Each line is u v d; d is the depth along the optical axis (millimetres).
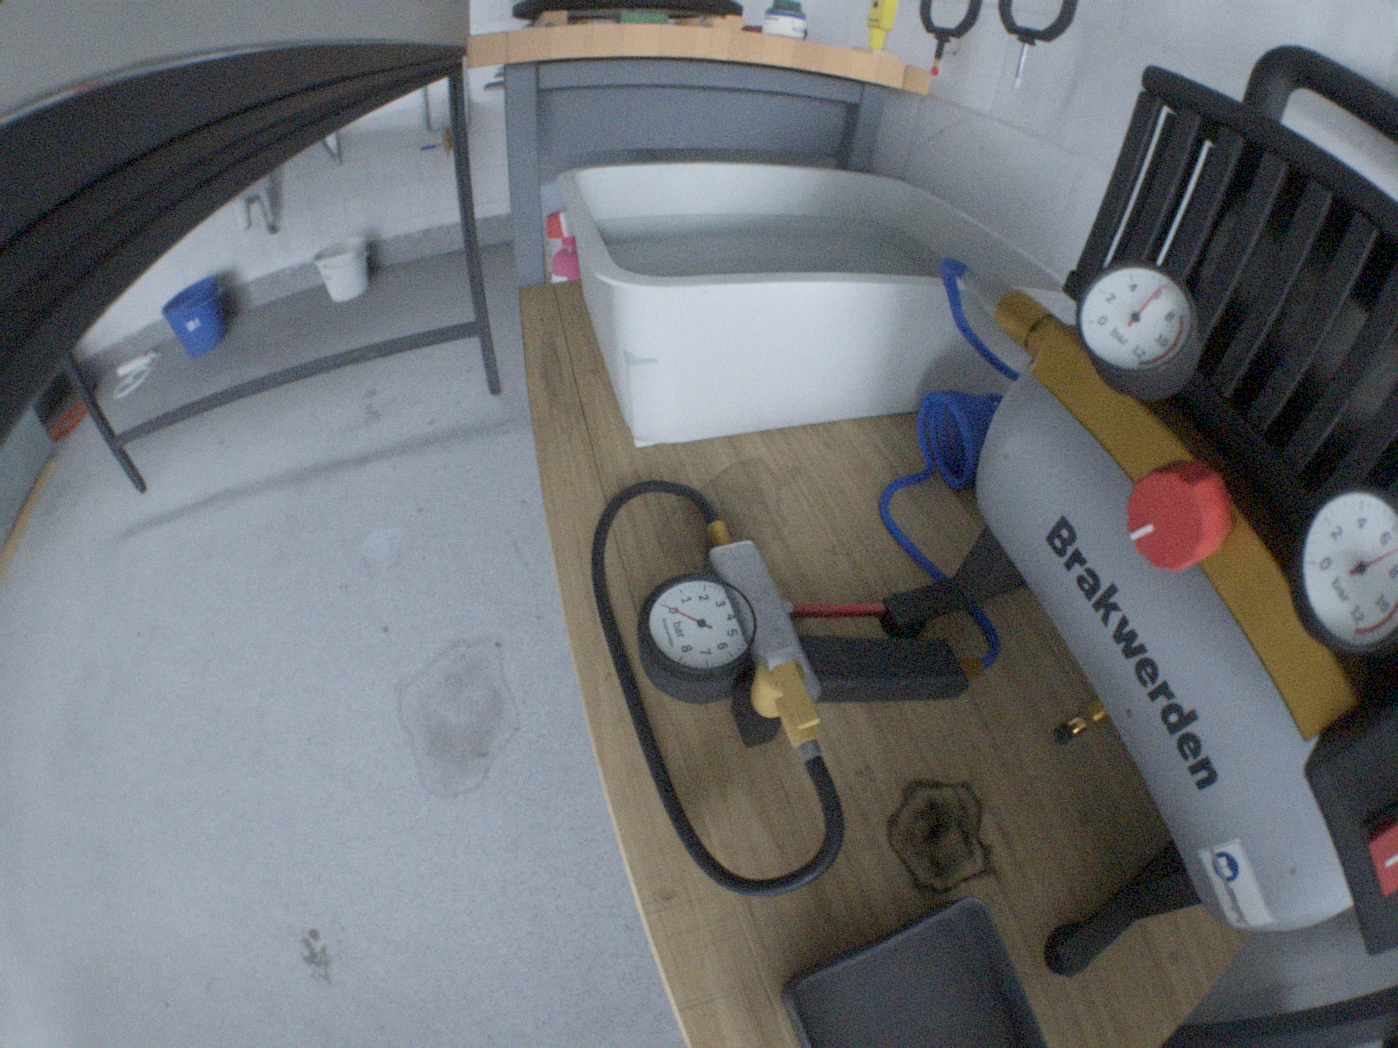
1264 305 115
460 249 2014
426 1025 501
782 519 401
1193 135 113
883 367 439
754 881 222
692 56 465
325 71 145
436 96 1458
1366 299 83
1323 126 149
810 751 231
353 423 1248
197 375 1383
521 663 899
